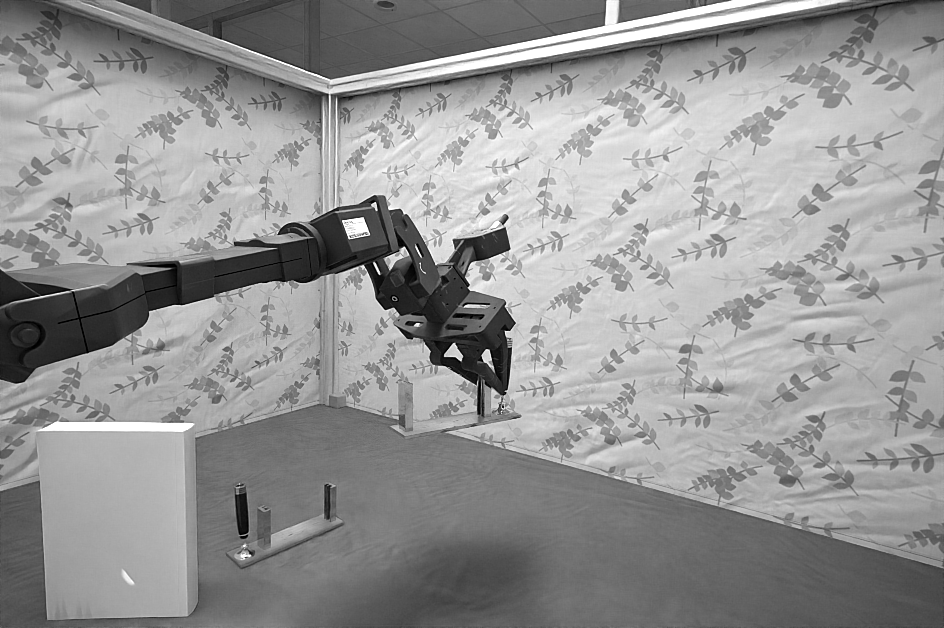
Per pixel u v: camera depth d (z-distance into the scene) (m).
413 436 0.527
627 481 0.899
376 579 0.610
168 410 0.972
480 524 0.739
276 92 1.088
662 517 0.781
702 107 0.791
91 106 0.829
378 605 0.566
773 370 0.768
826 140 0.713
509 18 4.370
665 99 0.818
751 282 0.774
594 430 0.923
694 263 0.814
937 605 0.609
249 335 1.092
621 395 0.892
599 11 4.183
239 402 1.089
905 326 0.684
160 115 0.912
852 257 0.708
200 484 0.827
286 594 0.578
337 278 1.231
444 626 0.539
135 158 0.886
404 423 0.534
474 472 0.910
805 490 0.759
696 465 0.836
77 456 0.512
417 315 0.599
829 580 0.646
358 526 0.722
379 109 1.127
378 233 0.423
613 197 0.873
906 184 0.673
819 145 0.718
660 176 0.830
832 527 0.745
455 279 0.537
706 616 0.571
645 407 0.872
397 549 0.671
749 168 0.764
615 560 0.667
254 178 1.066
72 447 0.511
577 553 0.678
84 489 0.517
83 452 0.512
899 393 0.693
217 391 1.047
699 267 0.810
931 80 0.653
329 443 1.015
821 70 0.710
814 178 0.724
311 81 1.127
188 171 0.959
